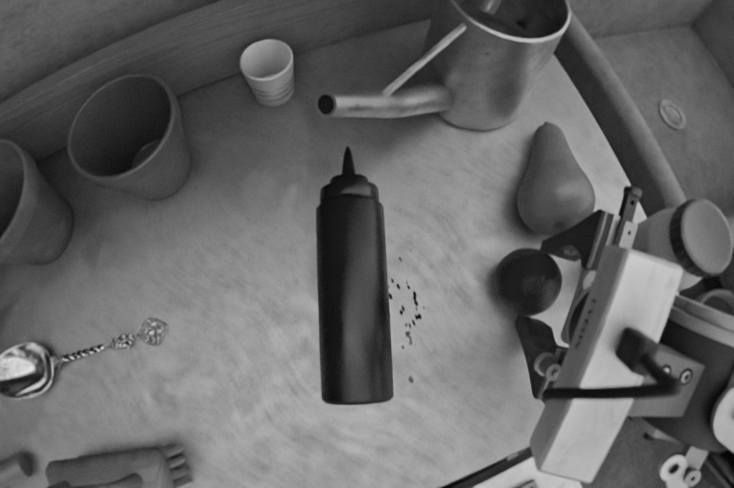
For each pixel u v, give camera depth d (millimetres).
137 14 359
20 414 330
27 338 348
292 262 371
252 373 349
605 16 572
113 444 330
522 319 345
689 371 138
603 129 471
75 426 331
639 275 131
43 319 353
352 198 326
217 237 375
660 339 168
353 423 342
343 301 310
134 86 323
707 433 135
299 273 369
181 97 408
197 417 339
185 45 346
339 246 319
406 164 394
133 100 338
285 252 373
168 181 350
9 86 350
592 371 138
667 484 142
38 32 314
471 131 404
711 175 588
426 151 398
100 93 313
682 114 610
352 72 417
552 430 146
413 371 352
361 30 419
